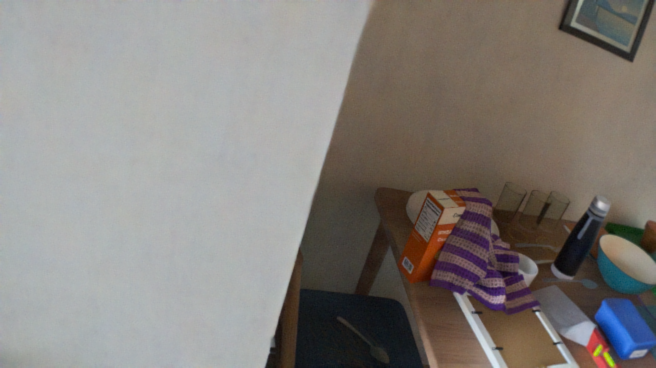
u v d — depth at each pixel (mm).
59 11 480
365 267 1516
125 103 549
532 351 981
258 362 803
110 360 768
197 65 539
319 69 560
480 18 1243
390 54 1271
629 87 1397
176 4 500
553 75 1351
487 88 1351
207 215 642
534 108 1401
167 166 599
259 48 538
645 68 1367
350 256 1601
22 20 476
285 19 525
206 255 675
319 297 1438
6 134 543
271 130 592
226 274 697
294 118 587
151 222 637
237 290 714
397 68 1293
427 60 1290
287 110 581
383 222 1322
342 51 552
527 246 1370
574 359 1006
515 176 1519
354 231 1551
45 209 606
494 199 1555
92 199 608
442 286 1109
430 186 1499
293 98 574
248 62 545
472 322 1024
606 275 1280
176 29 514
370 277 1519
